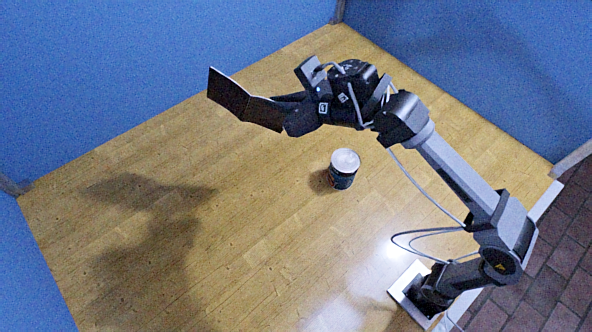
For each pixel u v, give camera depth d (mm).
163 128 1143
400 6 1231
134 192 1008
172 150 1096
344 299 864
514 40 997
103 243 921
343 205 1009
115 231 941
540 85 1011
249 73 1303
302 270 900
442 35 1166
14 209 928
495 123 1198
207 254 915
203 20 1040
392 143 488
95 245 917
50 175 1030
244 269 896
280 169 1070
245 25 1171
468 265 647
